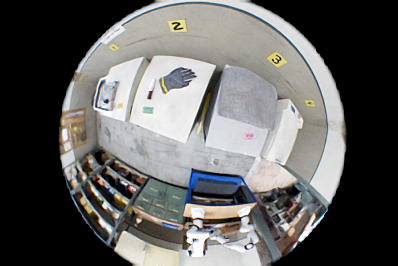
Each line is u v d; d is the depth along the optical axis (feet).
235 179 4.759
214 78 2.465
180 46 1.037
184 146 4.618
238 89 1.111
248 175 5.342
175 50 1.183
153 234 1.862
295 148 2.161
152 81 1.245
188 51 1.225
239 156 4.880
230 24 0.314
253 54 0.802
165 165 4.916
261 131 1.648
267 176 5.576
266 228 1.611
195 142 4.589
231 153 4.805
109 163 3.618
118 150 4.608
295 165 1.935
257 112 1.268
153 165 4.919
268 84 1.094
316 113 0.701
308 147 1.425
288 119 1.497
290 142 1.681
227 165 5.010
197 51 1.200
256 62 0.977
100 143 4.381
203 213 2.679
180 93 1.431
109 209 1.093
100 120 3.796
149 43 0.749
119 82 1.175
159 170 5.019
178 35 0.676
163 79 1.315
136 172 4.666
